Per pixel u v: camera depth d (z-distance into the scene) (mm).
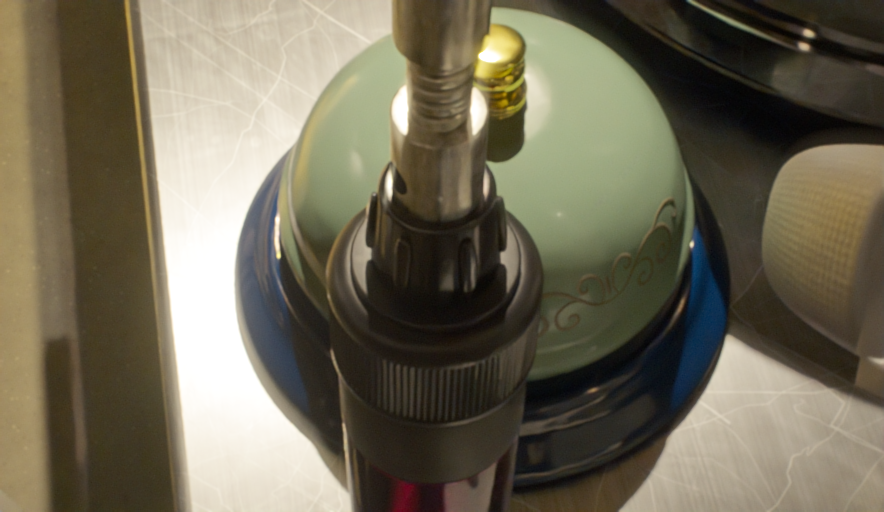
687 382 274
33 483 1241
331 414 268
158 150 306
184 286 288
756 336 285
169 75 316
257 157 305
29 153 1423
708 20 300
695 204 286
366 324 178
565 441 264
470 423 189
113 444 1262
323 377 267
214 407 274
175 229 295
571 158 249
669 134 265
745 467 270
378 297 178
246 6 327
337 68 318
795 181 199
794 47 293
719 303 282
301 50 321
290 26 324
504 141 249
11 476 1244
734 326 286
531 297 180
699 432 274
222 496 265
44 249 1365
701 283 278
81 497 1235
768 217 205
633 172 253
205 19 325
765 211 300
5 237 1371
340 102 260
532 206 246
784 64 298
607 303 254
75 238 1372
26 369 1298
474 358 177
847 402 277
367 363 181
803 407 277
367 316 178
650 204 255
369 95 257
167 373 279
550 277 247
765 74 302
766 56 299
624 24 326
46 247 1366
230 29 323
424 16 146
